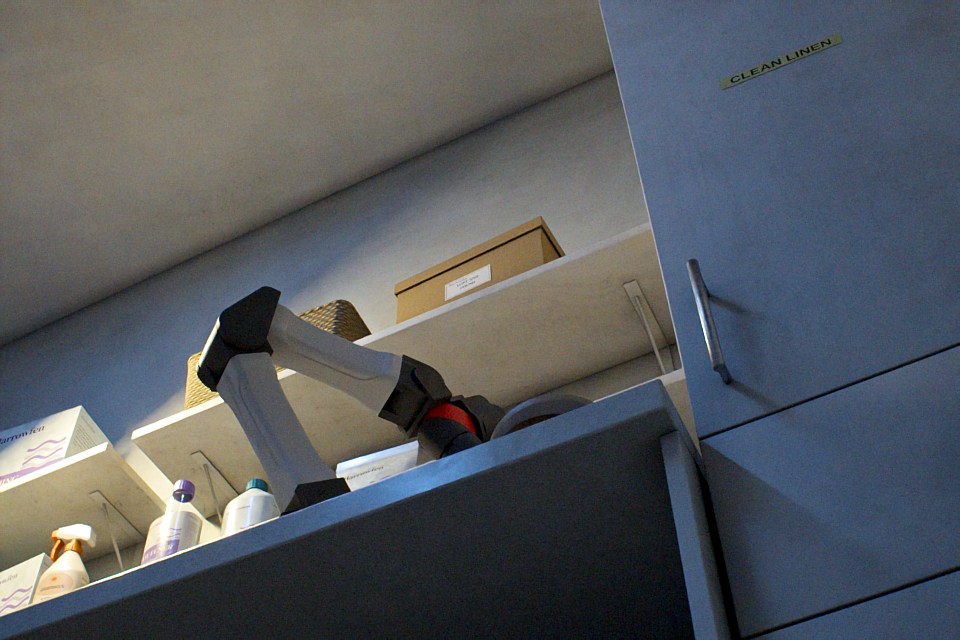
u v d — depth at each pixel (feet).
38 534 7.703
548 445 3.486
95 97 9.438
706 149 4.609
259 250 9.906
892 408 3.288
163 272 10.468
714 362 3.565
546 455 3.492
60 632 4.010
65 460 7.361
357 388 5.061
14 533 7.699
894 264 3.685
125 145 9.712
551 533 3.700
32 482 7.402
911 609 2.819
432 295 6.907
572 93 9.348
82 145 9.706
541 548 3.743
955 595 2.787
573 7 9.010
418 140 9.713
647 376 6.654
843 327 3.598
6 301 10.686
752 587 3.087
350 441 7.187
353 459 6.686
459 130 9.659
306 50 9.214
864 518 3.073
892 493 3.086
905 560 2.924
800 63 4.733
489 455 3.573
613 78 9.220
